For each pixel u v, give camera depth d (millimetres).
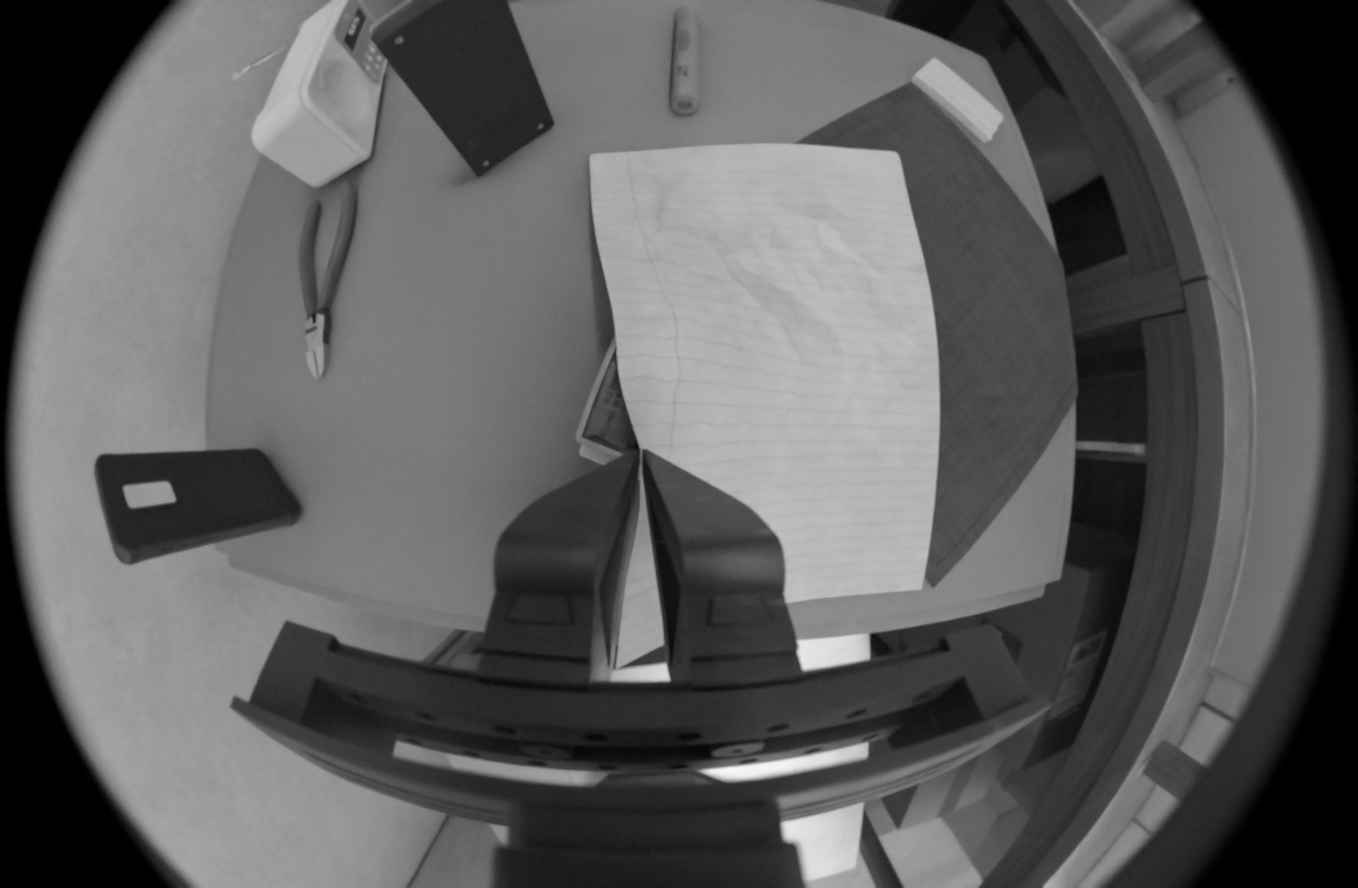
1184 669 116
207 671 195
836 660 336
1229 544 114
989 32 381
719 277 188
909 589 230
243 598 289
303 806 251
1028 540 234
